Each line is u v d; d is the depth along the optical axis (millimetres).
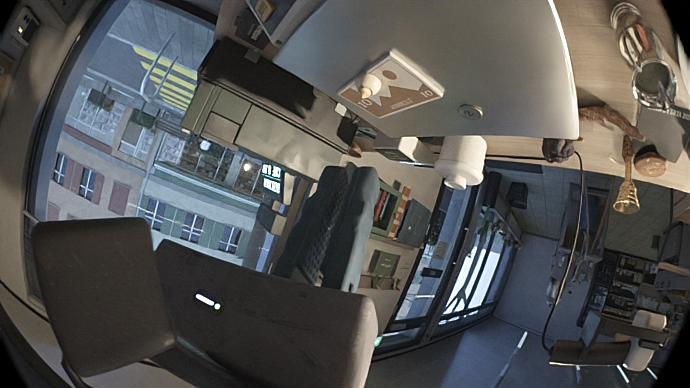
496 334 3512
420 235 1787
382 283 1781
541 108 149
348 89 272
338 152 587
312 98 520
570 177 1697
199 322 73
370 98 276
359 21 159
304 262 102
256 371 58
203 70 375
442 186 2182
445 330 3028
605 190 1383
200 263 96
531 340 3249
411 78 202
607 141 191
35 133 392
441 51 156
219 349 65
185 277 91
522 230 5138
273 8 206
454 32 130
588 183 1537
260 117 466
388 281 1820
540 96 137
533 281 4408
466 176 433
